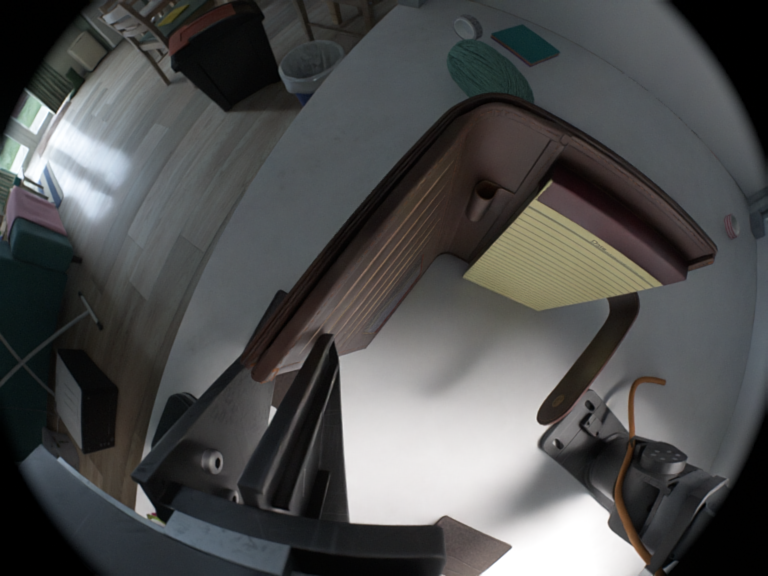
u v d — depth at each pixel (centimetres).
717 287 25.1
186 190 123.0
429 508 26.1
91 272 124.9
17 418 73.1
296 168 32.5
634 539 10.2
